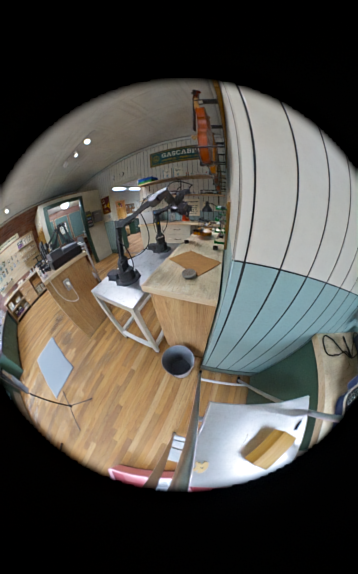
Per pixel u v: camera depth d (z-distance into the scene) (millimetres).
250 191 154
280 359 484
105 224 2855
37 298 1653
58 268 712
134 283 797
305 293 223
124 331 1131
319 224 116
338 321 190
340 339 168
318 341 234
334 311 188
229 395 685
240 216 193
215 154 376
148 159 1476
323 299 198
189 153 1276
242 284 289
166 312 693
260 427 91
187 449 51
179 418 548
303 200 110
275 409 118
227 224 495
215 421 139
